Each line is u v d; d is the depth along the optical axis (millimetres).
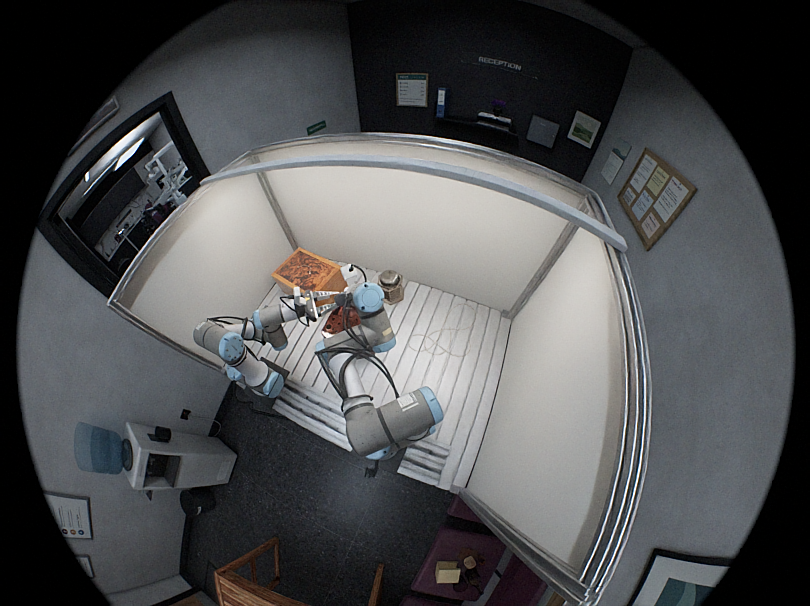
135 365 710
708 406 239
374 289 439
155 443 731
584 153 1165
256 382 595
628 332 210
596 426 253
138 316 405
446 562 864
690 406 320
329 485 1439
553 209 279
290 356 921
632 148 572
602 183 1052
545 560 177
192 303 637
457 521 1326
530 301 781
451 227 704
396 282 915
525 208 522
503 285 848
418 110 1463
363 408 387
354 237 924
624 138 615
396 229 804
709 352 270
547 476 321
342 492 1421
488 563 852
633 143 541
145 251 350
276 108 851
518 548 249
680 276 425
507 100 1075
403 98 1358
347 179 645
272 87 678
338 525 1314
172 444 880
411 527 1317
